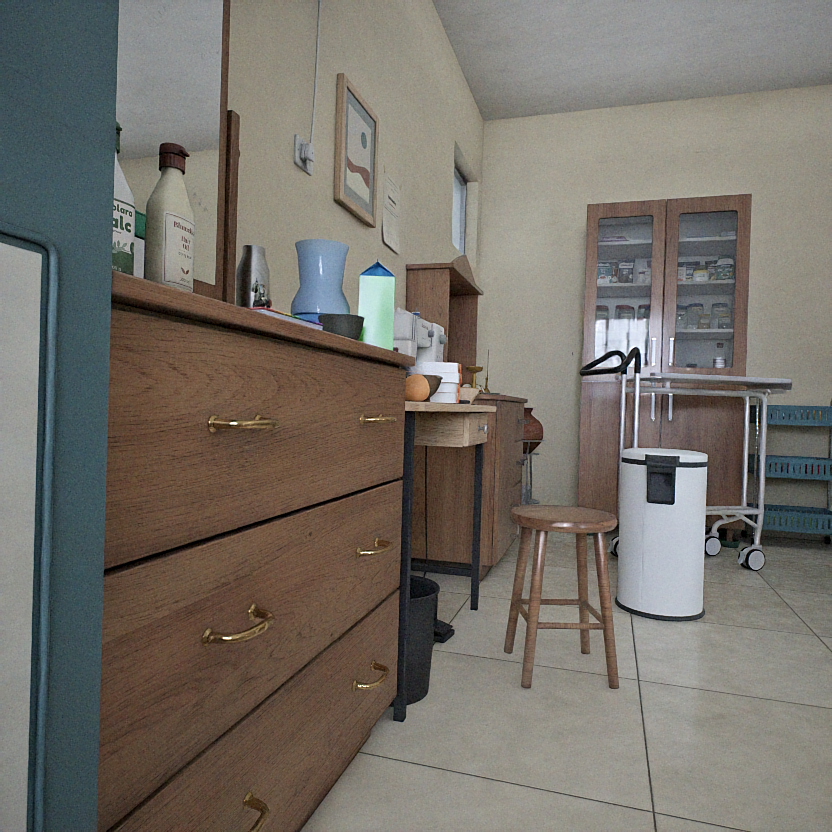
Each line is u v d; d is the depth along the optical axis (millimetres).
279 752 891
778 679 1767
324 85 2003
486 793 1203
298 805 953
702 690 1682
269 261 1714
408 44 2791
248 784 814
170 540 653
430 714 1506
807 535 3812
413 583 1734
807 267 3822
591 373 3015
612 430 3672
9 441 430
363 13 2290
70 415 481
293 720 929
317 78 1955
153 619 631
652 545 2260
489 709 1540
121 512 585
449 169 3548
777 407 3537
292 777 931
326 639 1032
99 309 505
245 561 791
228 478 750
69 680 488
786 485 3851
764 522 3555
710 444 3518
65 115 468
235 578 770
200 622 706
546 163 4283
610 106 4148
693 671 1805
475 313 3410
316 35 1940
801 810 1179
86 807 508
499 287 4375
